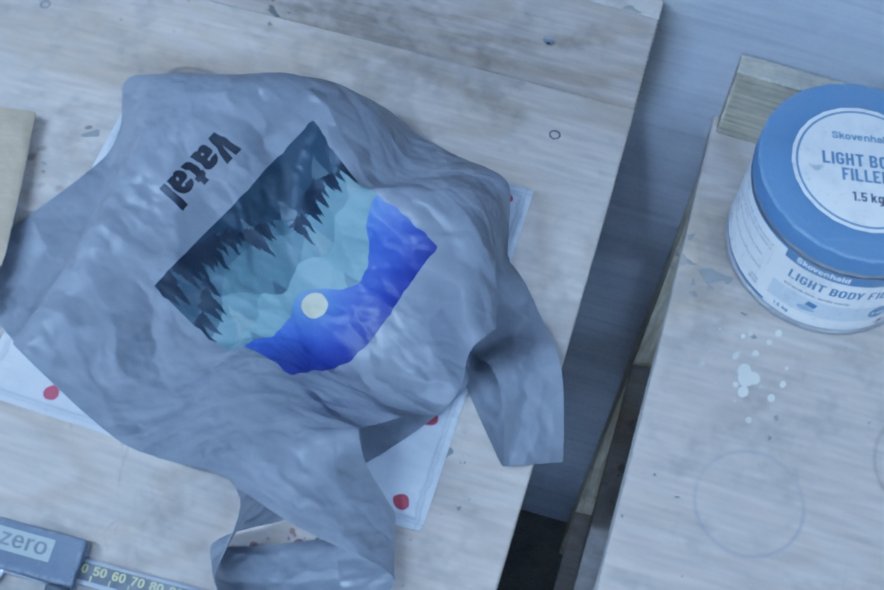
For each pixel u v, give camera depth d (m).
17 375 0.795
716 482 0.781
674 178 1.006
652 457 0.788
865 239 0.759
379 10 0.908
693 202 0.884
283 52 0.933
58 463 0.769
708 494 0.777
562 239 0.863
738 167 0.899
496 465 0.781
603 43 0.869
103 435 0.779
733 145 0.908
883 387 0.818
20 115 0.875
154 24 0.942
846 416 0.806
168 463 0.772
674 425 0.799
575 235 0.865
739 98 0.874
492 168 0.889
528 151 0.897
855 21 0.806
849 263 0.758
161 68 0.921
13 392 0.789
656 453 0.789
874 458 0.792
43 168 0.874
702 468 0.785
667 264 1.069
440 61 0.934
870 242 0.759
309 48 0.935
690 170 0.991
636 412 1.159
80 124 0.894
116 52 0.927
